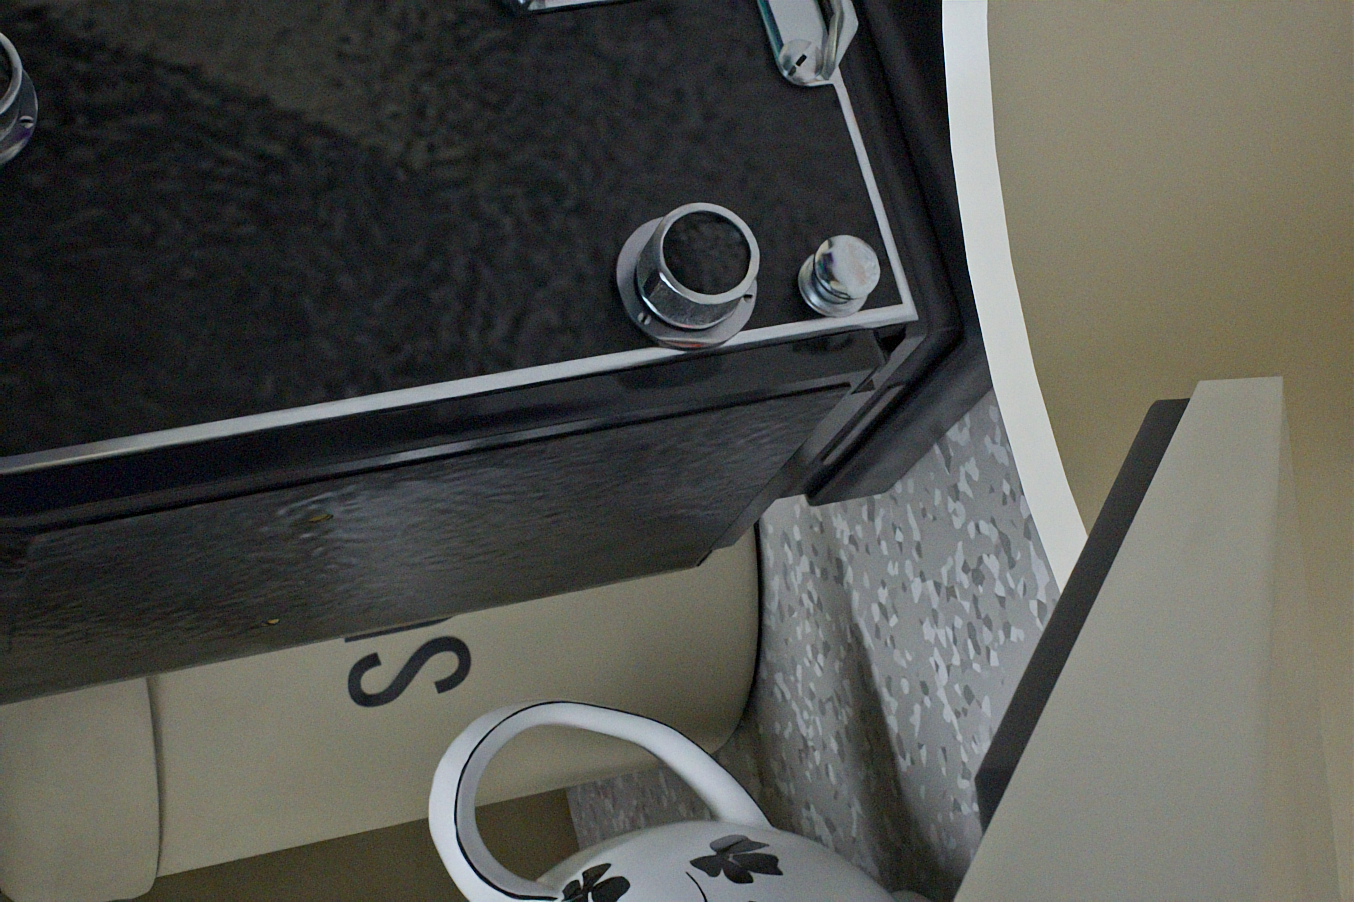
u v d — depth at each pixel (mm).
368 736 443
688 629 456
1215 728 86
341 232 325
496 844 579
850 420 374
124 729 424
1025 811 83
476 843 398
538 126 336
